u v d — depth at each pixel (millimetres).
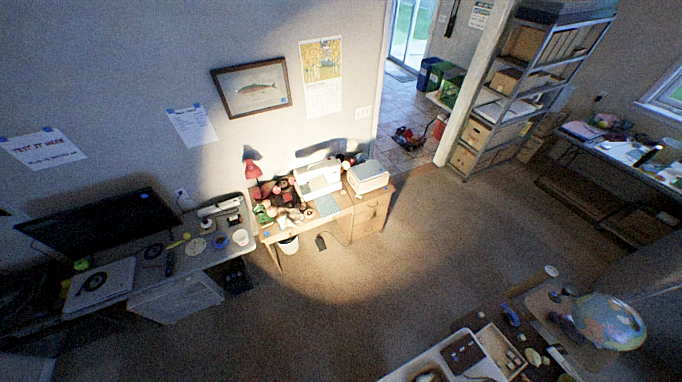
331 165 1851
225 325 1995
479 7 3611
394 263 2344
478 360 1158
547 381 1381
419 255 2396
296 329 1966
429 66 4405
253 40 1347
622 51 2430
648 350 1746
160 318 1878
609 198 2741
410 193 2968
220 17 1214
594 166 2955
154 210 1581
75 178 1445
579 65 2305
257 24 1302
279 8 1294
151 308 1728
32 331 1583
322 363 1804
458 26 4035
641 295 1649
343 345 1882
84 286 1456
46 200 1458
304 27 1410
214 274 2303
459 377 1164
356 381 1726
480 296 2112
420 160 3393
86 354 1862
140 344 1907
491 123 2459
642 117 2449
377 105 2054
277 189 1965
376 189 2028
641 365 1735
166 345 1901
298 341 1907
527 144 3173
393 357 1821
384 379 1167
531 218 2672
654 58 2251
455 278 2228
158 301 1710
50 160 1322
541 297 1668
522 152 3269
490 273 2253
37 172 1335
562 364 1406
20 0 909
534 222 2634
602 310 1278
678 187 1944
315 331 1954
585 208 2643
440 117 3505
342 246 2484
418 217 2716
